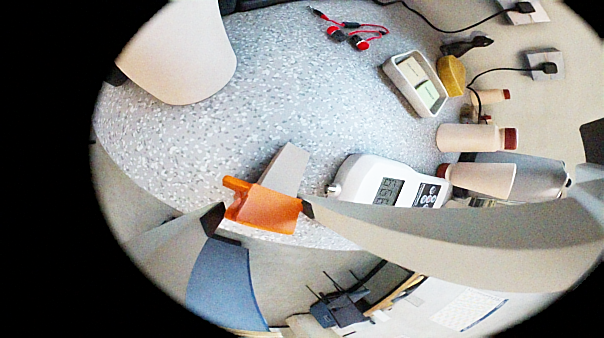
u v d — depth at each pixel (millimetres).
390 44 133
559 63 103
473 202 286
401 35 144
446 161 228
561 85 159
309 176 97
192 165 51
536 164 157
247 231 69
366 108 121
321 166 102
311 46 83
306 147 95
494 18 125
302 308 769
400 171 108
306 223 96
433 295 767
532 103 286
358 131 118
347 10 91
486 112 452
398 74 120
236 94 63
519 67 218
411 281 764
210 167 58
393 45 136
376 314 523
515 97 315
